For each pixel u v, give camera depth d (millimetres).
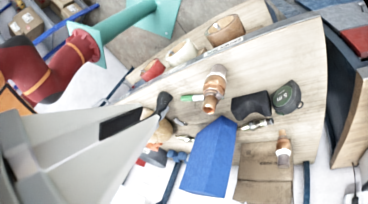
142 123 71
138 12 828
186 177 458
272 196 338
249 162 472
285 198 307
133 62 1636
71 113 54
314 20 157
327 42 294
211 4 884
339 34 245
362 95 157
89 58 597
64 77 466
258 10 645
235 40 272
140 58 1549
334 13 273
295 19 183
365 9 146
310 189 435
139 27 1213
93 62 673
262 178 402
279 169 381
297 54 218
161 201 848
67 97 1177
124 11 750
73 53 500
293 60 231
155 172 1177
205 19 992
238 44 258
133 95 540
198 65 332
